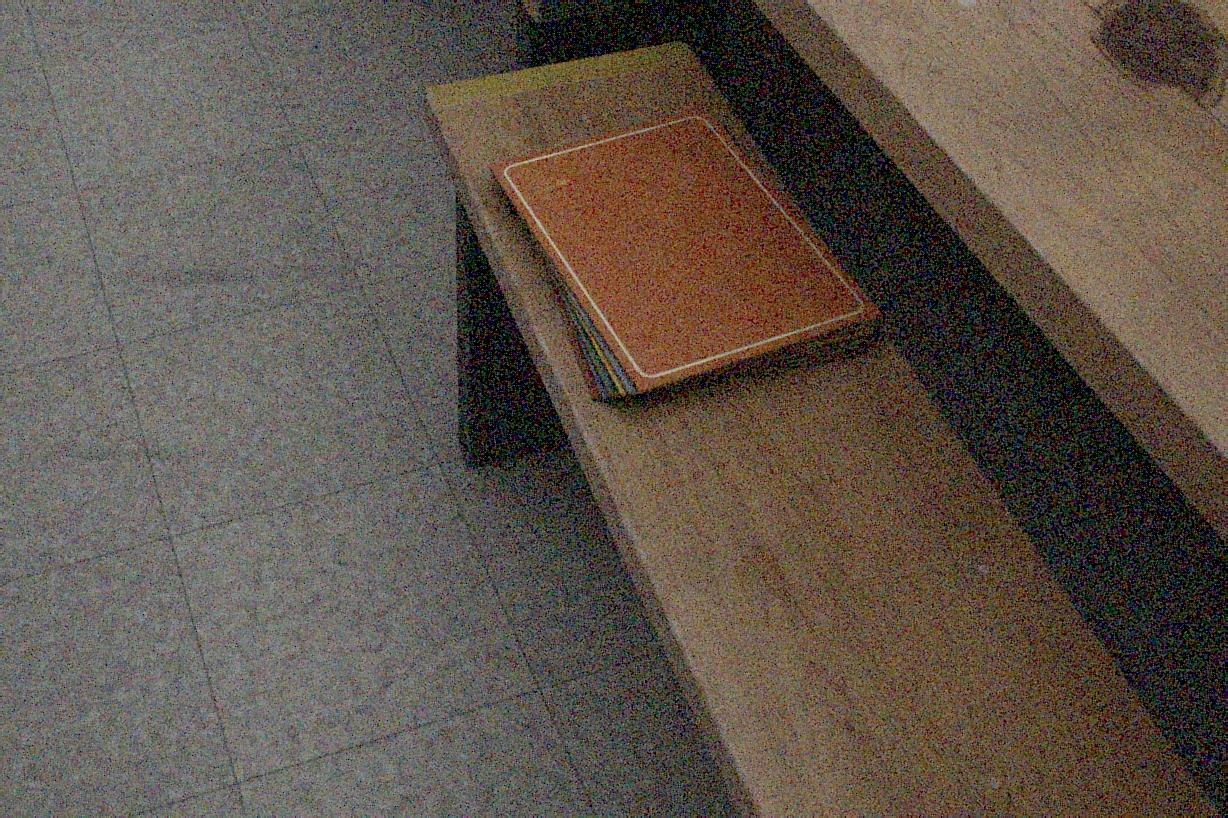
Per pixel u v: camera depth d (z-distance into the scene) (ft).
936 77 3.734
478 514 6.010
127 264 7.057
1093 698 3.698
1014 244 3.364
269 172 7.509
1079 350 3.230
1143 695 5.402
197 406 6.433
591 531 5.943
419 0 8.548
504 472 6.157
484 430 6.061
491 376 5.900
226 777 5.233
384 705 5.420
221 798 5.179
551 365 4.510
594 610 5.687
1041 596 3.906
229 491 6.110
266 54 8.207
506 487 6.103
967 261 6.985
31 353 6.666
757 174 4.944
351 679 5.496
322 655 5.568
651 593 3.964
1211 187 3.430
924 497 4.136
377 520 5.997
